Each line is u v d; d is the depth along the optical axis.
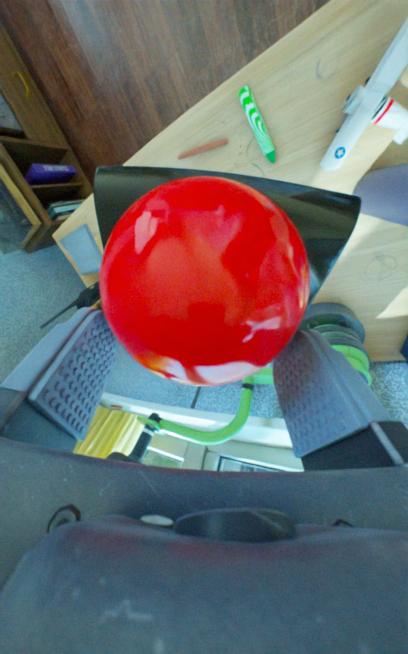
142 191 0.070
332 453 0.050
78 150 1.005
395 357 0.403
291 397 0.074
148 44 0.624
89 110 0.847
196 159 0.308
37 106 0.750
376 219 0.266
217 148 0.286
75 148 1.002
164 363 0.059
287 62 0.196
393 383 0.385
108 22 0.609
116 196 0.073
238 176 0.063
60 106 0.871
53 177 0.891
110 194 0.073
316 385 0.060
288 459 0.419
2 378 0.853
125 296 0.052
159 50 0.627
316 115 0.219
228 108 0.246
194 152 0.292
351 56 0.175
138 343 0.058
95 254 0.530
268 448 0.461
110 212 0.077
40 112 0.762
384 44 0.161
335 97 0.201
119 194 0.072
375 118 0.180
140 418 0.369
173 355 0.055
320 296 0.387
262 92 0.222
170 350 0.054
